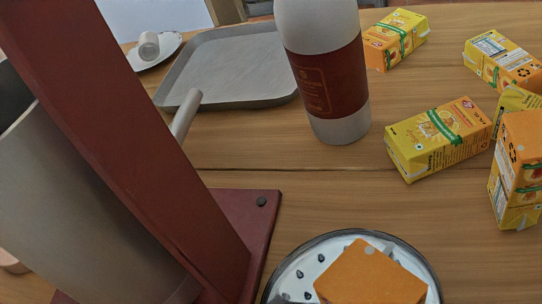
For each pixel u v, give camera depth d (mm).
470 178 388
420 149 380
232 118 550
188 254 273
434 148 377
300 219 410
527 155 267
